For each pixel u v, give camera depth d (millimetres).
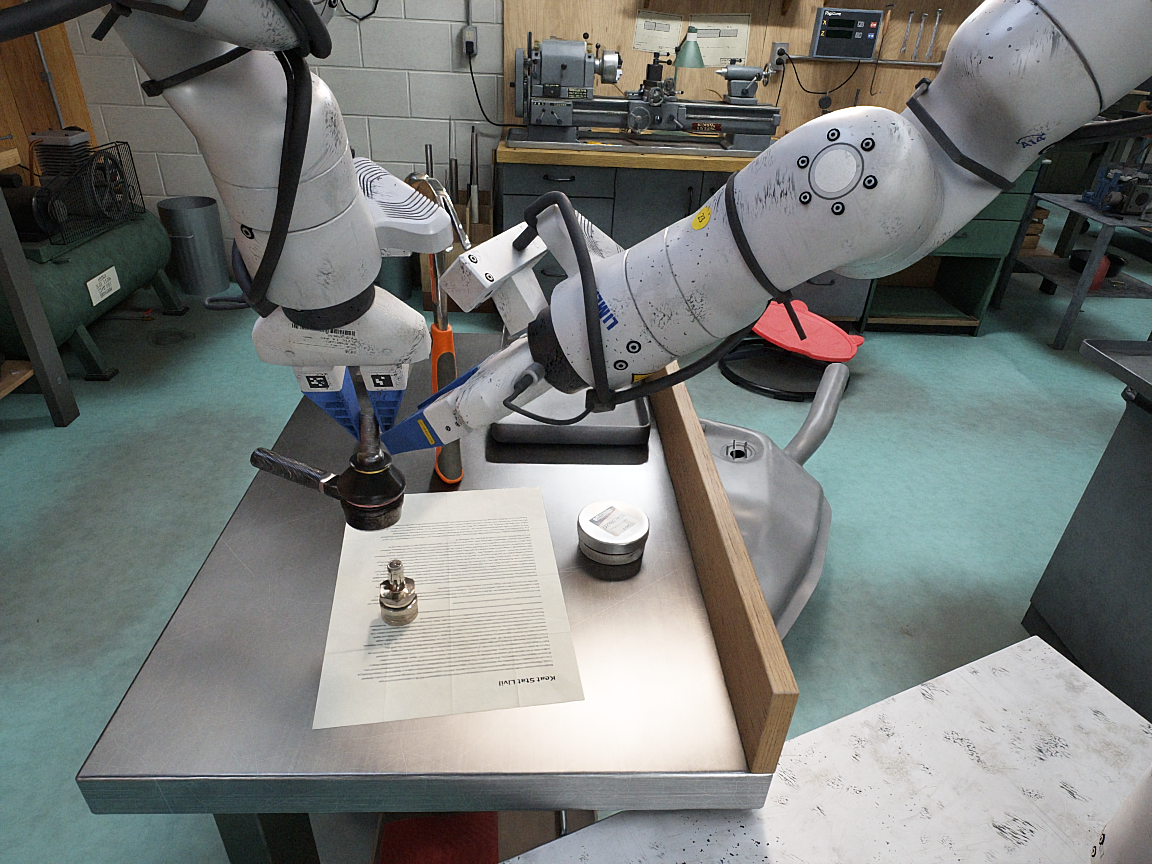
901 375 3133
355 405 544
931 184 321
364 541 734
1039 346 3488
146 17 301
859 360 3248
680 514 798
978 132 335
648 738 553
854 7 3235
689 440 762
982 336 3564
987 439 2688
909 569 2035
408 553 721
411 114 3410
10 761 1417
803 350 2750
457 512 782
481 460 872
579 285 415
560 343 417
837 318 3373
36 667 1610
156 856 1277
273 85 337
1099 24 281
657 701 583
